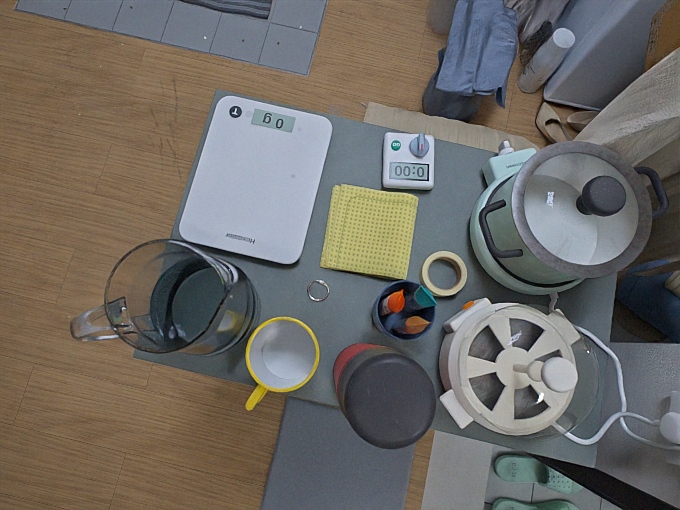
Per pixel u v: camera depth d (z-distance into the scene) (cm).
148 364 130.2
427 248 60.7
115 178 140.4
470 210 61.9
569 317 59.5
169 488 124.2
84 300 133.1
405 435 31.1
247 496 124.3
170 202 139.4
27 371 129.0
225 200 59.4
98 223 137.6
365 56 150.4
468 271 60.3
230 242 58.4
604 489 60.1
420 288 46.8
